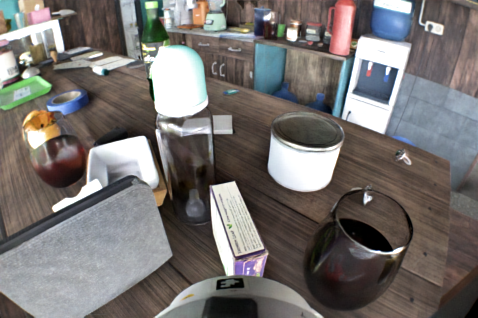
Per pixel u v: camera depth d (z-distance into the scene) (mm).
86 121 501
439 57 1288
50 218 134
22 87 740
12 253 117
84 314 179
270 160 351
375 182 340
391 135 1769
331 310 195
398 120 1681
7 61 761
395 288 204
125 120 500
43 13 1114
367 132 462
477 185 1566
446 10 1118
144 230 193
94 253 161
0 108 598
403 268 223
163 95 192
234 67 1925
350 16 1227
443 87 1349
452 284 945
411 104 1562
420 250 237
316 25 1630
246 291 69
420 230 261
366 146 420
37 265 130
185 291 107
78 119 510
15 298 125
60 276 144
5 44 738
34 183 330
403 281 209
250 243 182
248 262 172
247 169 368
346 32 1281
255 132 458
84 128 474
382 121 1442
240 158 391
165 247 228
